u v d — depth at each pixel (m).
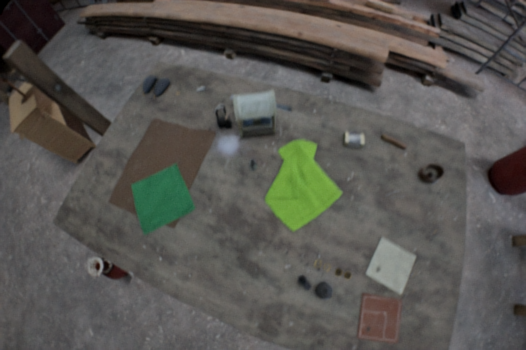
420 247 0.675
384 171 0.786
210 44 2.138
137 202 0.766
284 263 0.684
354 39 1.624
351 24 2.014
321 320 0.614
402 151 0.813
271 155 0.833
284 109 0.912
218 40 2.041
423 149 0.813
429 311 0.597
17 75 2.555
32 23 2.324
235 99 0.743
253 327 0.617
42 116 1.226
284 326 0.614
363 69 1.855
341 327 0.603
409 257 0.664
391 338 0.576
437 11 2.499
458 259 0.649
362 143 0.801
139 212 0.752
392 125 0.861
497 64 1.906
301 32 1.678
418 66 1.870
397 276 0.644
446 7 2.564
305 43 1.745
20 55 0.577
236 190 0.786
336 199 0.742
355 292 0.639
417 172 0.777
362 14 1.872
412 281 0.637
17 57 0.568
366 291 0.637
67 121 1.581
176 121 0.920
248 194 0.778
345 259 0.678
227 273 0.680
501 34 2.028
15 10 1.925
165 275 0.684
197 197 0.783
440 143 0.820
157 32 2.188
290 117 0.896
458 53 2.137
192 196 0.786
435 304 0.603
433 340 0.561
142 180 0.799
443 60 1.729
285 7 2.095
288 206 0.750
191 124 0.909
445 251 0.663
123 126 0.930
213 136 0.877
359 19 1.932
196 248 0.715
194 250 0.712
